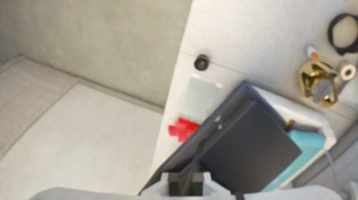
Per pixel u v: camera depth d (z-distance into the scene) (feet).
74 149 4.266
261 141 0.686
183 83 1.826
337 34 1.180
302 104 1.626
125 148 4.694
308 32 1.251
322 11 1.126
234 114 0.898
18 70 5.768
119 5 4.416
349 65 1.209
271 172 0.688
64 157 4.029
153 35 4.725
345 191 1.281
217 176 0.732
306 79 1.413
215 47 1.537
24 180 3.293
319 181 1.833
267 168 0.690
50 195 0.329
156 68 5.302
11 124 4.168
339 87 1.417
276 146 0.676
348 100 1.443
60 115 4.887
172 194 0.476
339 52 1.168
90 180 3.821
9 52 6.499
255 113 0.682
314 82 1.299
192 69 1.714
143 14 4.439
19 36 5.815
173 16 4.311
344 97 1.443
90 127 4.882
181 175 0.762
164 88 5.649
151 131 5.313
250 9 1.284
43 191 0.335
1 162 3.350
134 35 4.843
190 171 0.690
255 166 0.699
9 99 4.731
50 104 5.011
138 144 4.884
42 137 4.218
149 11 4.361
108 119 5.249
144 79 5.629
